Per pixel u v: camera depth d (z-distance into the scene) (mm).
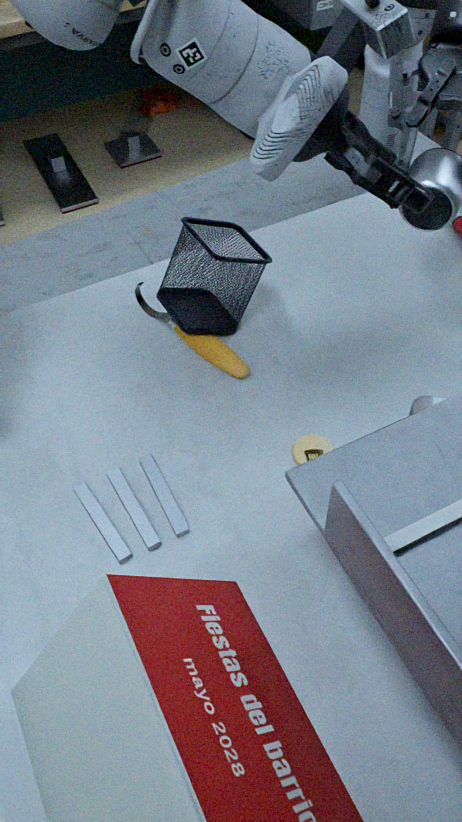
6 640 541
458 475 535
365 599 478
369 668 522
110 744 424
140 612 449
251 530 597
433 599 473
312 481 534
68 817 446
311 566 575
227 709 441
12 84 2374
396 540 492
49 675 481
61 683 469
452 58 627
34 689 492
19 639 541
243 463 641
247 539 592
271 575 571
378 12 474
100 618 446
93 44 437
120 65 2500
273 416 674
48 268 1094
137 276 808
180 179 2172
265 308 770
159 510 611
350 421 669
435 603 471
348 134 527
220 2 446
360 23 489
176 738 391
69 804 447
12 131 2372
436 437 558
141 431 666
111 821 414
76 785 444
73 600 561
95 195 2094
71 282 1072
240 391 695
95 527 602
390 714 501
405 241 838
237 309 718
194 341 715
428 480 532
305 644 534
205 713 423
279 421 671
